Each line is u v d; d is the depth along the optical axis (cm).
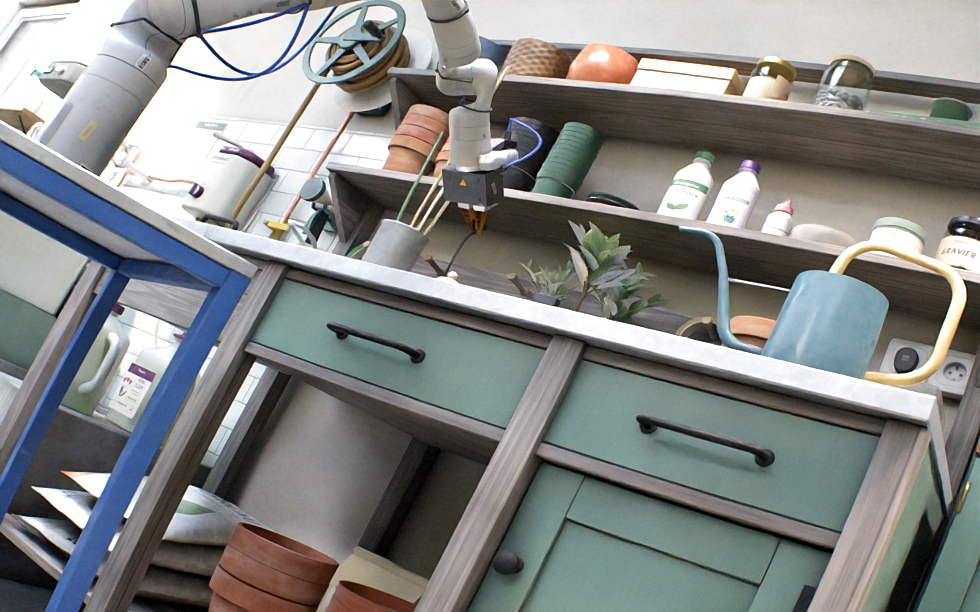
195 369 89.7
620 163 203.5
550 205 176.9
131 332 243.2
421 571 175.5
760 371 99.5
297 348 132.1
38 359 156.5
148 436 86.8
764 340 123.2
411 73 211.5
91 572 83.1
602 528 103.1
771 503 95.3
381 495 187.4
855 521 89.7
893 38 190.7
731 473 98.6
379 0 236.0
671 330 174.5
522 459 108.1
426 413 117.6
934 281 142.0
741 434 100.3
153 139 285.0
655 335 106.6
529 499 108.4
